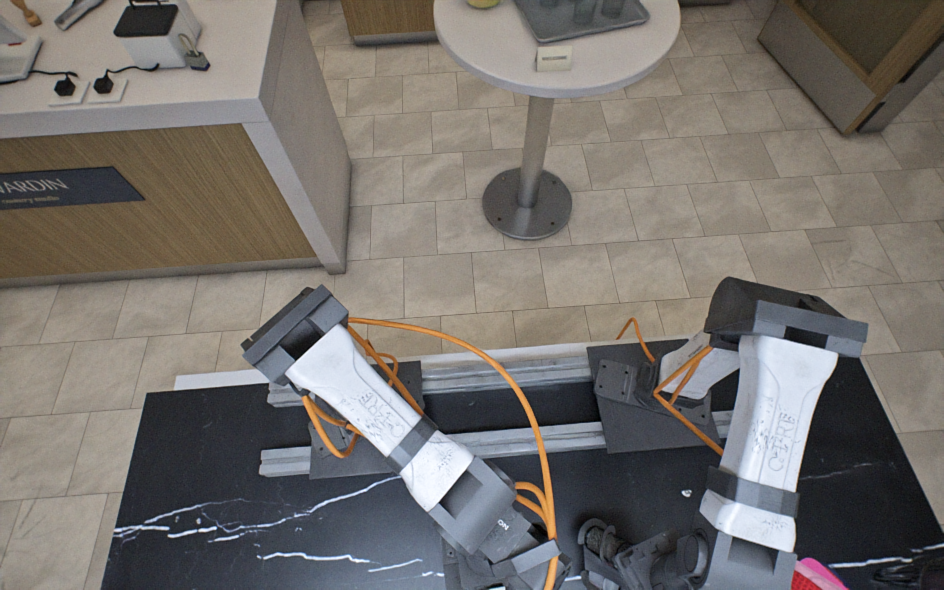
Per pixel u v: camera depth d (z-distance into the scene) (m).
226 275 2.057
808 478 0.825
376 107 2.513
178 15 1.244
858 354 0.407
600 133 2.398
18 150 1.370
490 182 2.240
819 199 2.184
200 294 2.017
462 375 0.886
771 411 0.418
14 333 1.950
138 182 1.518
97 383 1.845
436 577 0.767
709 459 0.842
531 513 0.808
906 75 2.092
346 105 2.524
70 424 1.774
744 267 2.027
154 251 1.858
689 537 0.455
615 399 0.837
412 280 2.029
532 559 0.437
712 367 0.587
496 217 2.147
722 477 0.438
